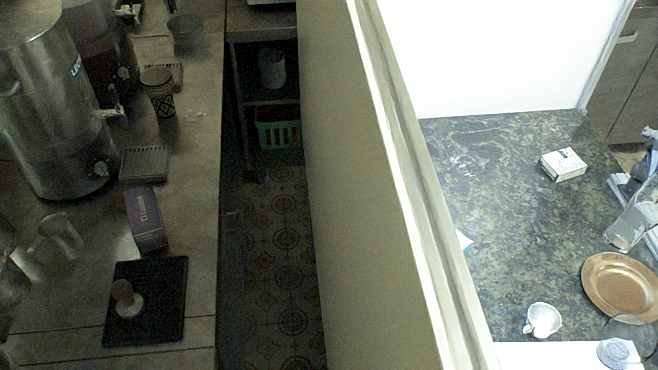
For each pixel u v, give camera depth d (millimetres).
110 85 1178
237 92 2064
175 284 1120
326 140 732
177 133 1459
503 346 1203
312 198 1290
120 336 1039
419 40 1518
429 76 1619
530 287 1308
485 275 1333
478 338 230
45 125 1105
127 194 1207
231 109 2075
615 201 1499
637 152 2680
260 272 2197
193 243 1205
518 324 1240
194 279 1140
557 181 1543
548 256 1371
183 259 1171
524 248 1389
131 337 1043
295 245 2290
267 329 2022
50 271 1154
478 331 232
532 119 1742
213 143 1431
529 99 1730
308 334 2008
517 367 1169
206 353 1026
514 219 1455
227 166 1734
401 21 1466
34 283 1133
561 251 1382
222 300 1346
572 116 1752
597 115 2346
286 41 2449
